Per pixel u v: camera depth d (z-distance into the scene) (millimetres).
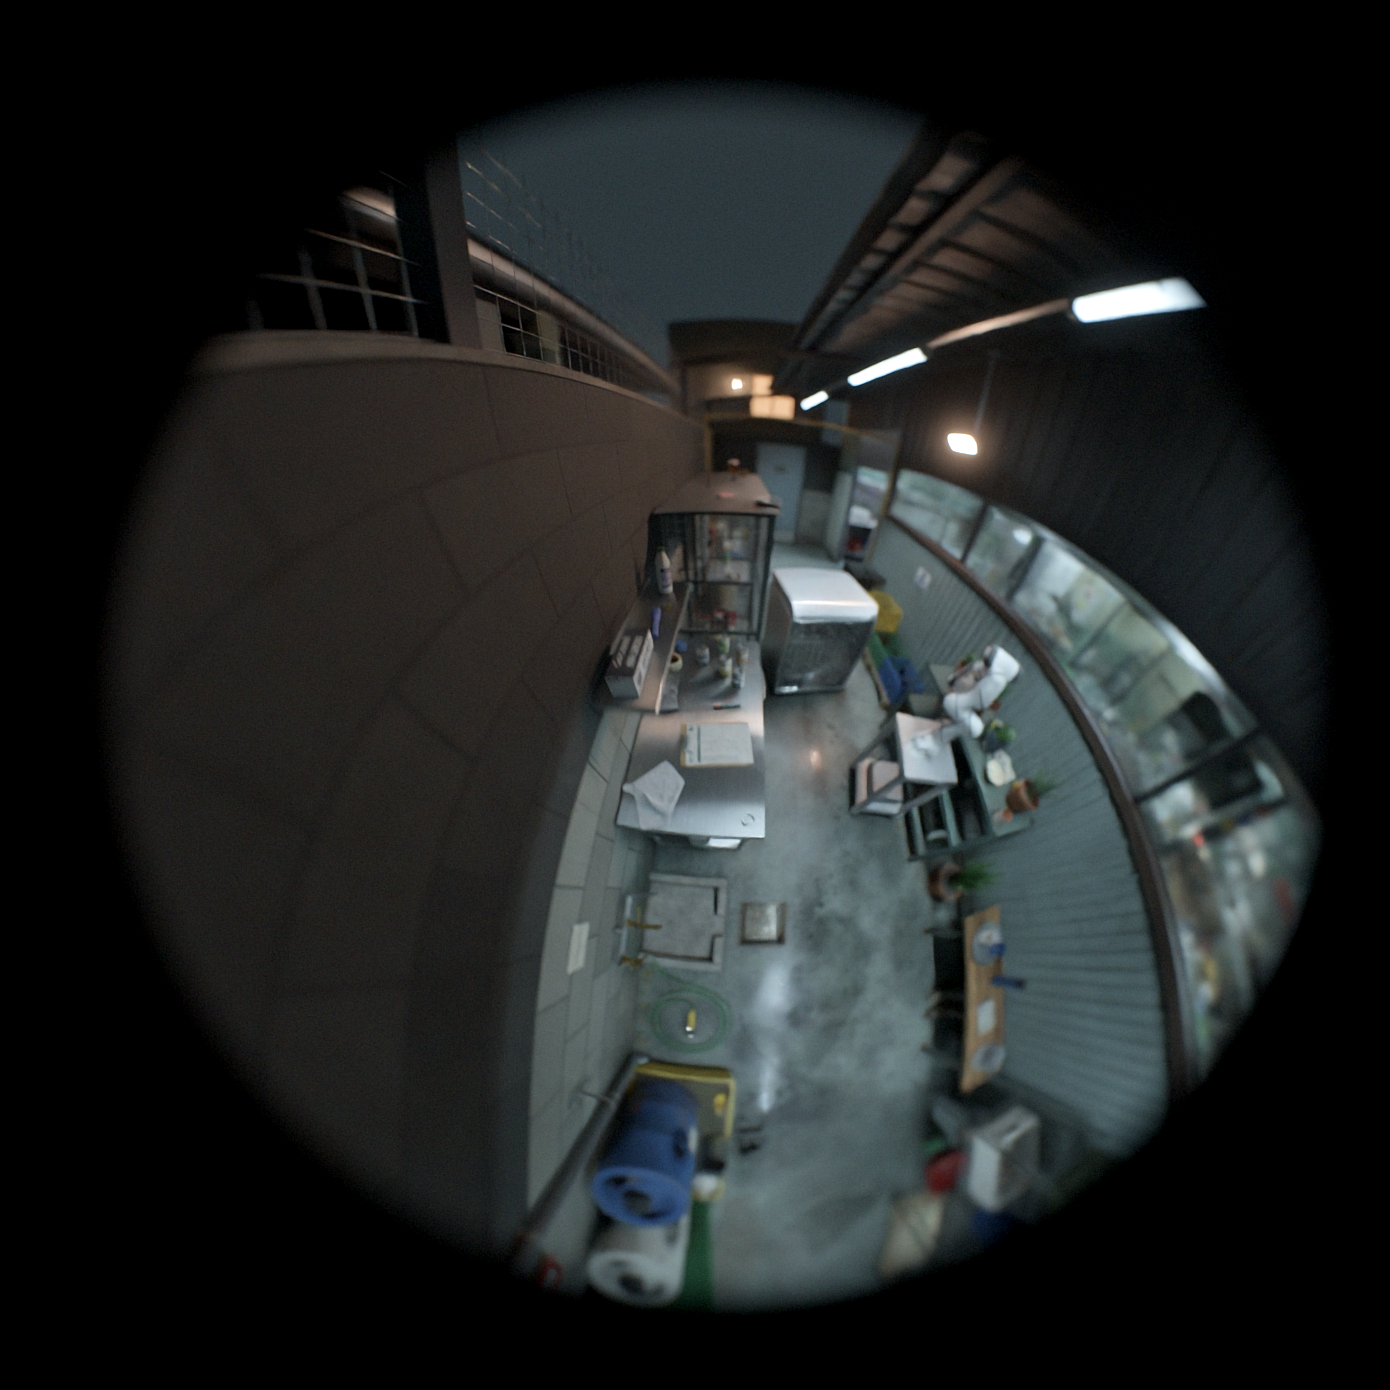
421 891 189
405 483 144
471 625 335
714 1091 485
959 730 1002
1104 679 2480
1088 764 532
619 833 1037
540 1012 309
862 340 758
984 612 1358
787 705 2406
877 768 1721
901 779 1207
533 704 527
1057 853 584
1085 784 528
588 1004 518
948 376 806
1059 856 565
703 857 1609
